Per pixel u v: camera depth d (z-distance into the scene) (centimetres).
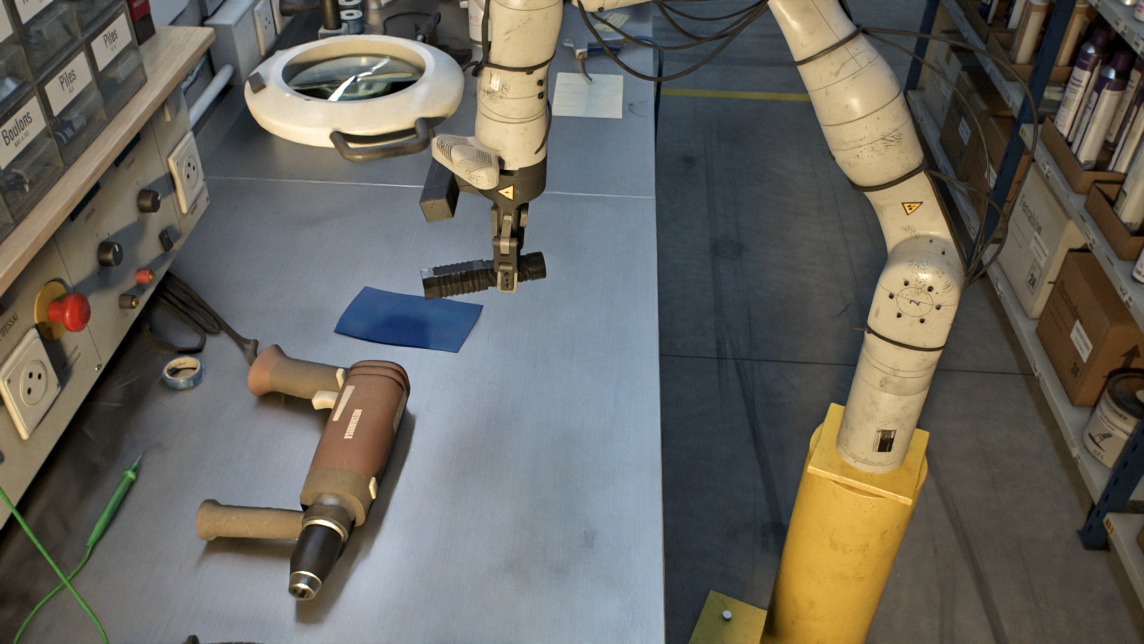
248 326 127.6
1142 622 198.3
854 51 103.7
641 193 154.8
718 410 243.8
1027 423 242.1
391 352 124.1
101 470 107.9
